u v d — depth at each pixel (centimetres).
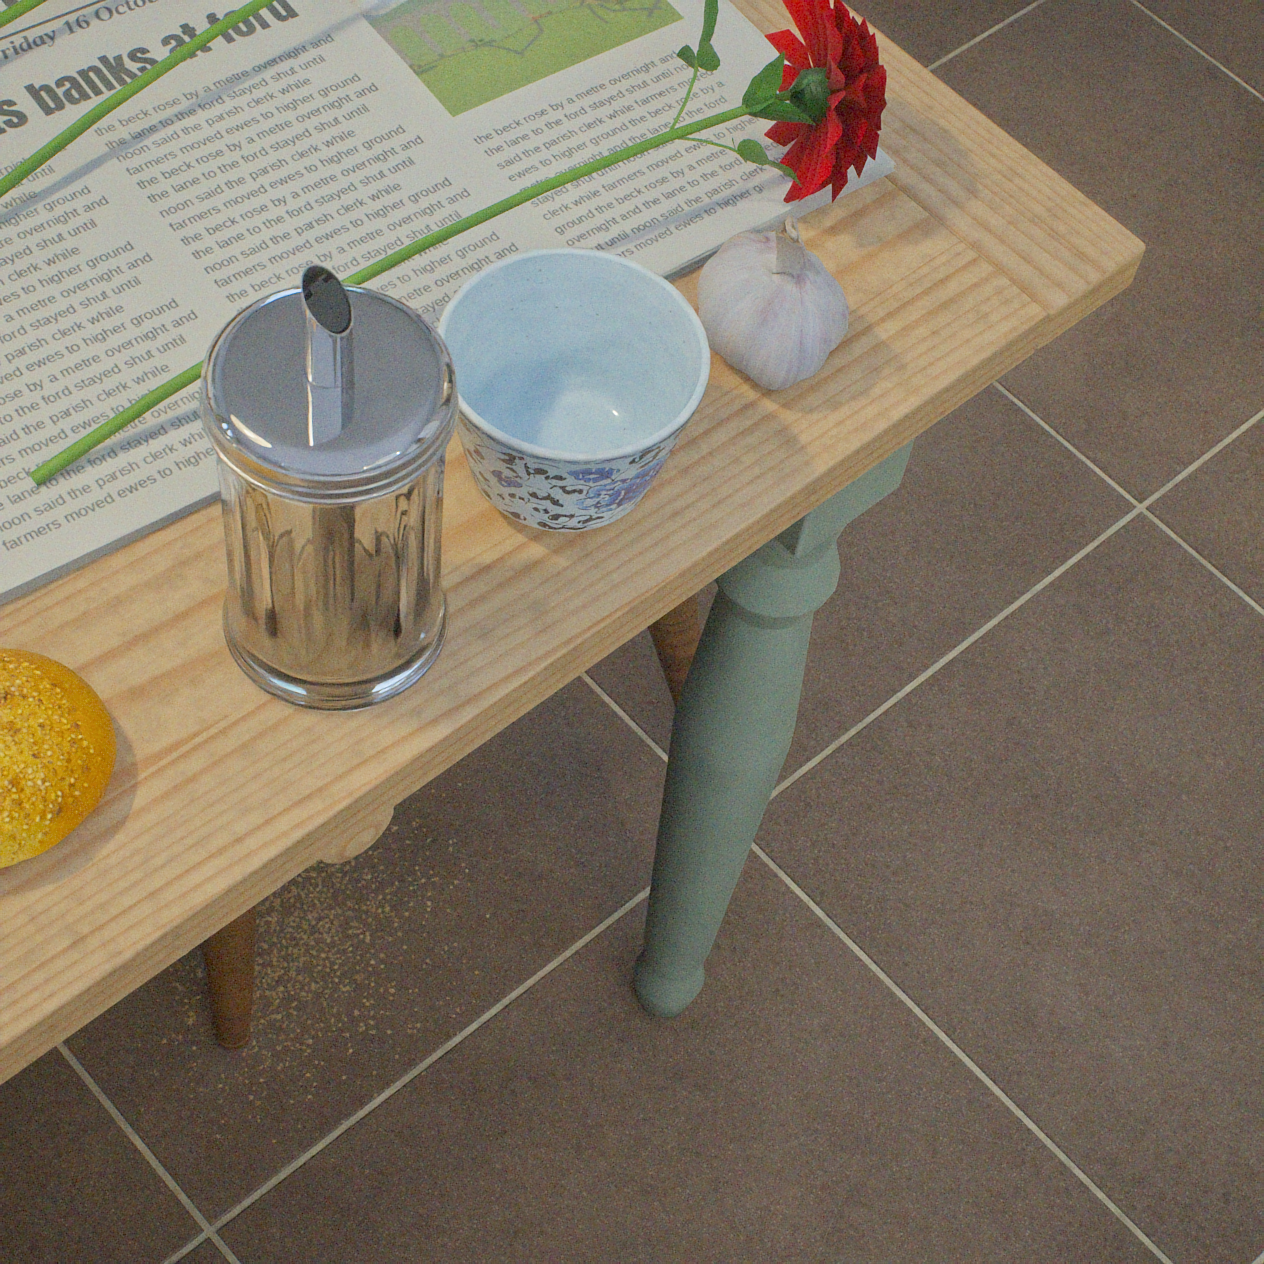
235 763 72.4
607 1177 143.6
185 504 77.1
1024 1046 151.6
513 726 161.0
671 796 125.5
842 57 84.5
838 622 169.0
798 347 80.4
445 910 152.6
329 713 73.8
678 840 128.2
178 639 74.8
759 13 94.5
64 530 76.0
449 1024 148.1
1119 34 208.4
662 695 163.8
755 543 81.7
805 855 157.8
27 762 67.8
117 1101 142.9
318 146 87.0
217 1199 140.2
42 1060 143.9
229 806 71.6
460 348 75.9
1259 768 165.8
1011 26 207.5
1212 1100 150.9
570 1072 147.2
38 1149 140.7
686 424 73.9
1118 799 163.0
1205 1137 149.4
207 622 75.2
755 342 80.4
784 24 94.3
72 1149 140.9
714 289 80.9
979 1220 144.6
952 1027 151.8
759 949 153.5
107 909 69.2
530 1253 140.4
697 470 80.9
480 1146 143.8
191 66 88.6
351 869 153.5
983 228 89.0
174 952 70.5
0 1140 140.8
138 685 73.6
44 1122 141.7
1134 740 166.0
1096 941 156.5
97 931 68.8
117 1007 146.4
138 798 71.4
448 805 157.0
